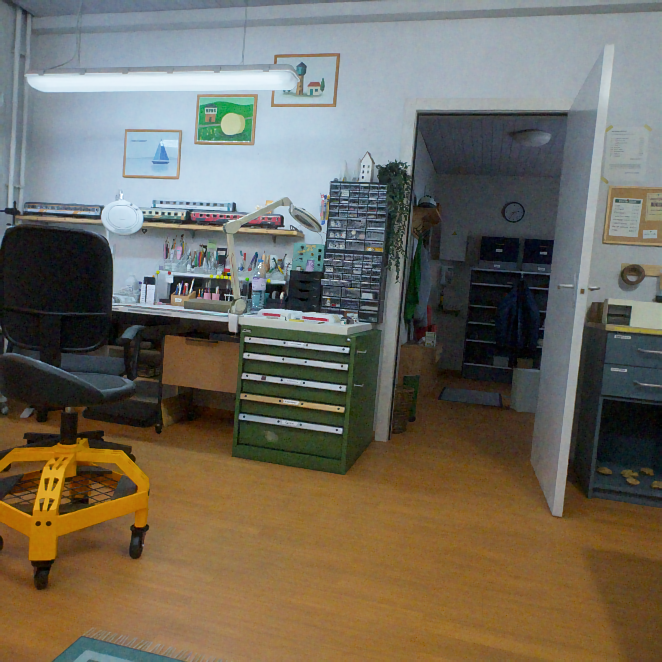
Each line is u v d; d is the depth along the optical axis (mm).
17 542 1938
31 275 2407
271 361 2994
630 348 2781
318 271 3594
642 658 1573
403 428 3925
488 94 3422
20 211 4138
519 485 2998
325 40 3659
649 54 3196
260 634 1540
